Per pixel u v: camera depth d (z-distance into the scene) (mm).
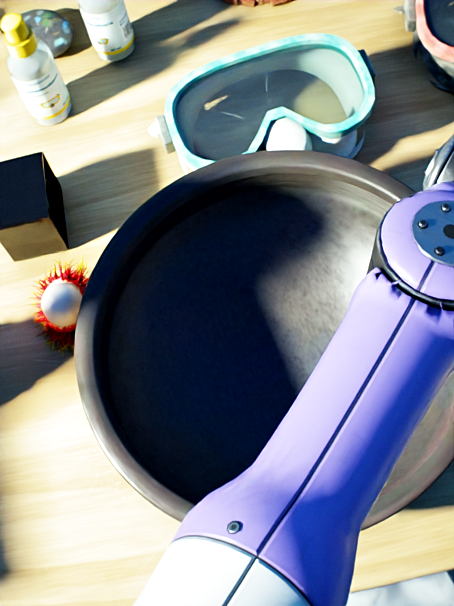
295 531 246
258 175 571
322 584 243
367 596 655
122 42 708
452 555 548
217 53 720
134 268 575
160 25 739
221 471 549
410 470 487
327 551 247
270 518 247
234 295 607
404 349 277
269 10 733
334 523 254
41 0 767
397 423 272
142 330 580
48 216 612
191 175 568
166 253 588
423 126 673
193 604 237
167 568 251
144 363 574
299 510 251
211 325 602
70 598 562
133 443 533
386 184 550
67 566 571
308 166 563
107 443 505
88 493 590
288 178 576
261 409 586
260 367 600
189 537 253
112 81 721
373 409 269
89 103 714
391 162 664
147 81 717
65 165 693
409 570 547
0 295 655
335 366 280
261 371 599
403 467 517
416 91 687
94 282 545
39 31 721
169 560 254
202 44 726
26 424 613
